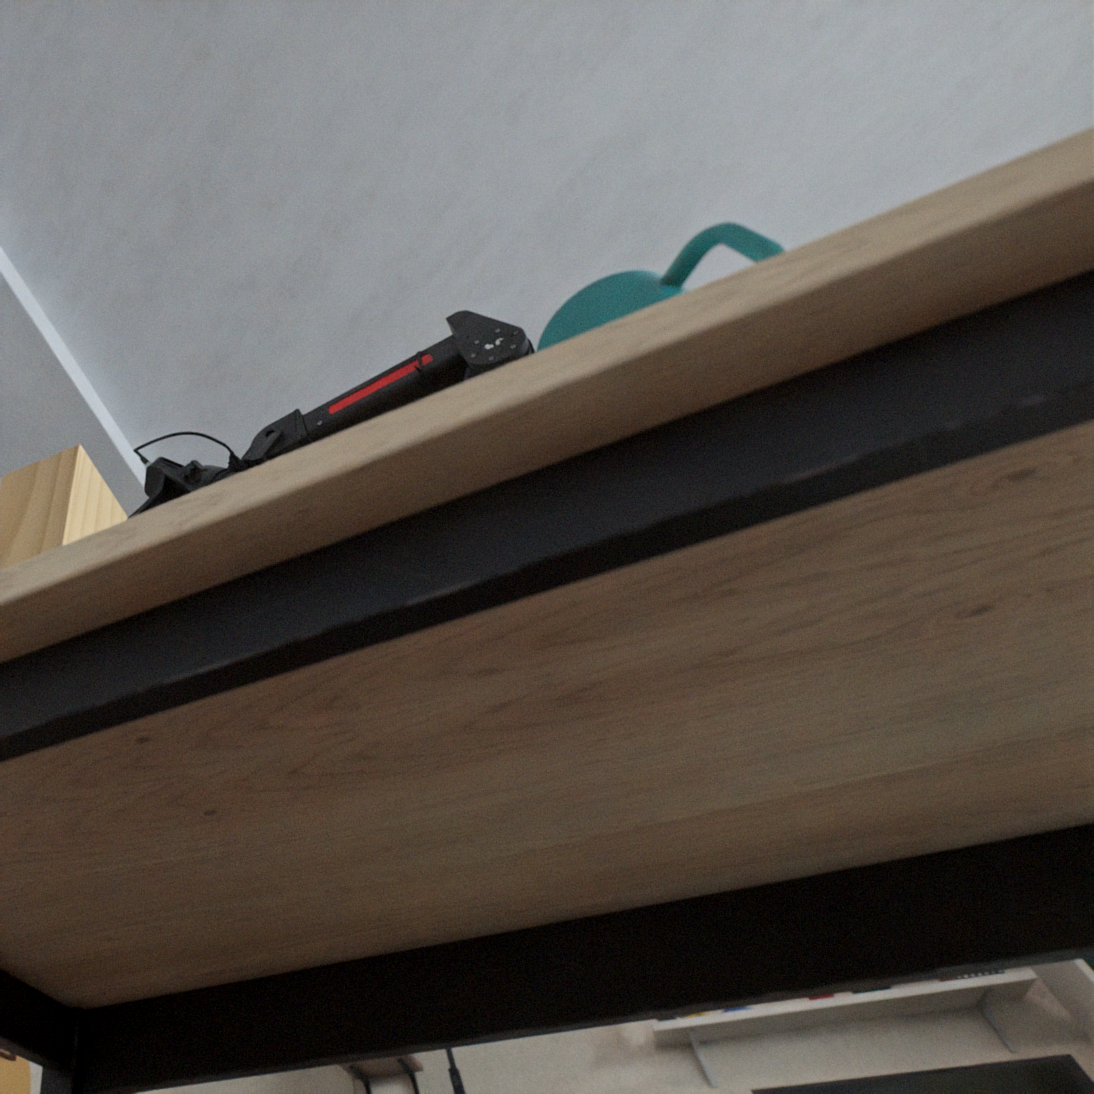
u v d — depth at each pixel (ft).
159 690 1.034
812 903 1.733
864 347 0.875
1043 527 1.059
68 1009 2.356
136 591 1.138
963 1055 6.669
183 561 1.097
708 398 0.920
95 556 1.120
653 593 1.145
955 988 6.566
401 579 0.957
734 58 4.646
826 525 1.056
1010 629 1.202
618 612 1.172
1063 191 0.763
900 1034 6.935
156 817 1.586
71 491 1.688
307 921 1.940
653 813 1.582
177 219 5.273
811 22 4.525
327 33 4.553
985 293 0.832
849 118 4.867
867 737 1.400
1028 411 0.743
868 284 0.825
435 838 1.650
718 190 5.157
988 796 1.541
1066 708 1.342
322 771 1.470
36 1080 9.441
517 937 1.961
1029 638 1.216
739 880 1.792
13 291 5.309
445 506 1.014
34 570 1.174
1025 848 1.633
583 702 1.326
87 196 5.169
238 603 1.070
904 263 0.810
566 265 5.498
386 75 4.700
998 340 0.801
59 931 1.977
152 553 1.086
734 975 1.707
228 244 5.389
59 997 2.307
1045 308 0.802
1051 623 1.193
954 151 4.999
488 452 0.971
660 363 0.888
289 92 4.759
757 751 1.429
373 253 5.435
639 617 1.180
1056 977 6.491
